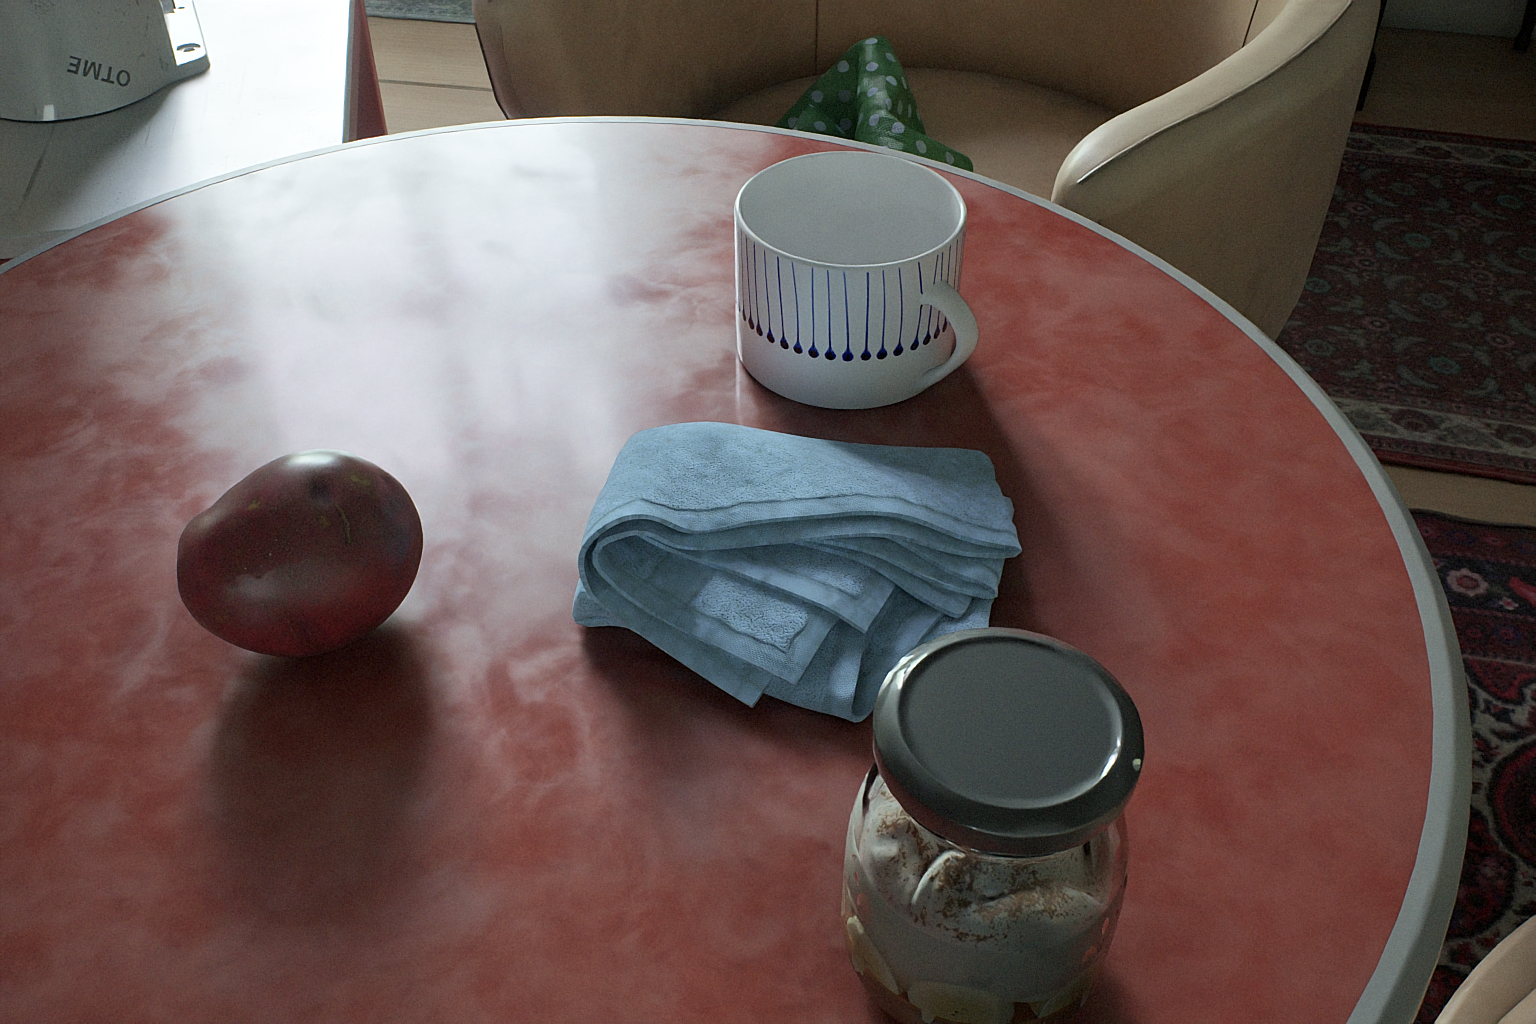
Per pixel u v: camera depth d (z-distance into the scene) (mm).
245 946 462
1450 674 550
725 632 542
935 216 689
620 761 519
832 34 1499
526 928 468
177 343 709
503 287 747
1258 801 506
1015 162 1367
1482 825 1322
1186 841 494
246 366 695
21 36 958
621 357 701
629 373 692
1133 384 687
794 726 531
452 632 565
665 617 545
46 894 476
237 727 530
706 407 672
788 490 575
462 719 533
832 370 655
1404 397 1798
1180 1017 445
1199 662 555
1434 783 512
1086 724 387
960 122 1422
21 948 461
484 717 534
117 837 493
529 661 554
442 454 646
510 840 493
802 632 540
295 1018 444
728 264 764
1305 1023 444
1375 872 484
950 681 398
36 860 486
